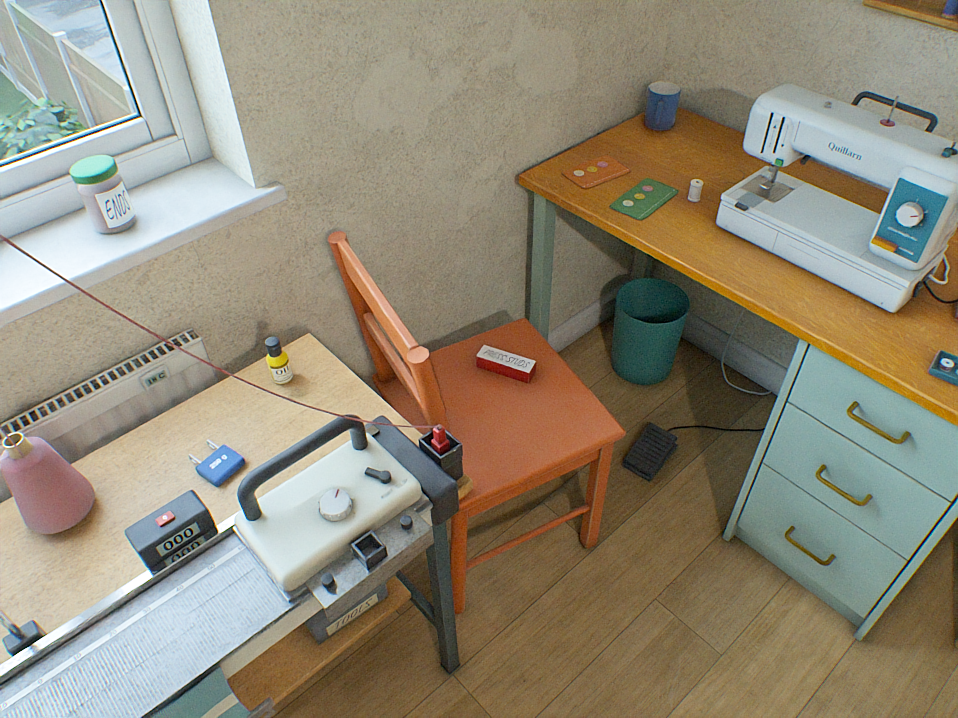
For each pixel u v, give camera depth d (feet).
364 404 4.058
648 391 7.287
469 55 4.858
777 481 5.260
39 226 4.054
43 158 3.924
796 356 4.587
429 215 5.399
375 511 3.113
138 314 4.183
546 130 5.799
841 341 4.238
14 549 3.435
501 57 5.063
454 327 6.331
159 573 3.039
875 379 4.112
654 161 5.739
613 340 7.309
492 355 5.418
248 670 4.688
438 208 5.426
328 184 4.627
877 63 5.053
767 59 5.655
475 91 5.065
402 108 4.711
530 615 5.638
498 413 5.165
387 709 5.154
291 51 3.983
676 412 7.081
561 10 5.217
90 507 3.527
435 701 5.187
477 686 5.258
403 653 5.444
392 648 5.473
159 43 3.988
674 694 5.180
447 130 5.079
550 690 5.225
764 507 5.501
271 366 4.073
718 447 6.764
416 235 5.416
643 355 7.037
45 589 3.283
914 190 3.971
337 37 4.128
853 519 4.878
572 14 5.314
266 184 4.318
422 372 3.735
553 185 5.514
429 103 4.842
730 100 6.077
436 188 5.302
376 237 5.151
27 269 3.768
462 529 4.880
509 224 6.105
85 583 3.303
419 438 3.546
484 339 5.713
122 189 3.885
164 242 3.953
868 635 5.443
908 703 5.076
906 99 5.024
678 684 5.230
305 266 4.849
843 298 4.513
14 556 3.408
